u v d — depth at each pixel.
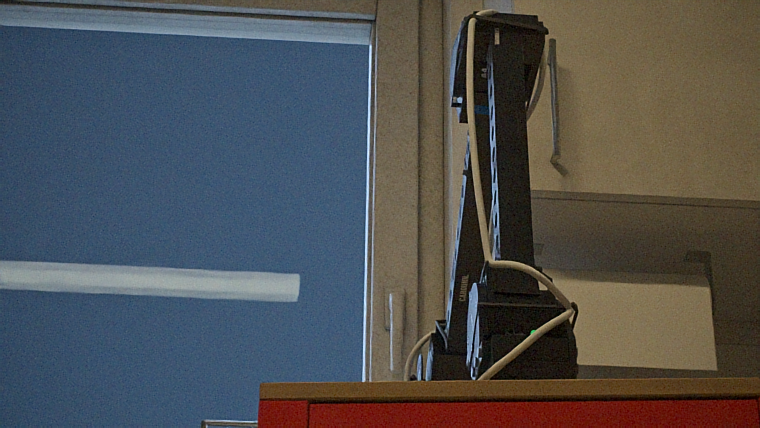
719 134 2.406
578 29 2.480
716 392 1.430
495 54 1.860
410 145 2.876
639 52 2.467
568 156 2.369
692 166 2.376
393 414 1.435
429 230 2.822
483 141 2.000
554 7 2.497
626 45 2.472
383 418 1.433
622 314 2.357
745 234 2.425
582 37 2.473
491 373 1.563
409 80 2.942
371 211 2.830
